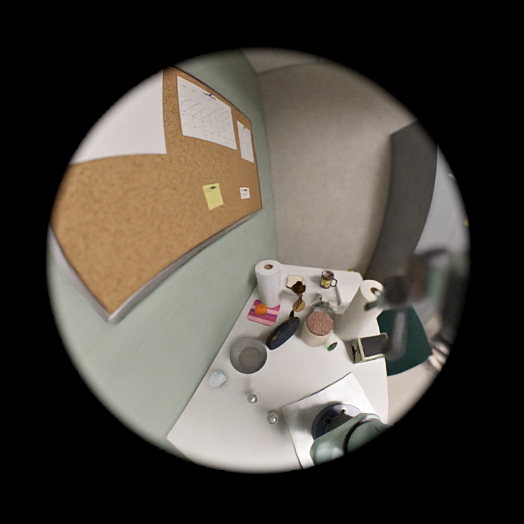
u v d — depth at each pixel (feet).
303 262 3.941
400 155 0.964
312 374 1.011
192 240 0.946
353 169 1.919
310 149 2.064
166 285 0.772
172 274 0.823
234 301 1.790
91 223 0.245
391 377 1.304
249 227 2.020
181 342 0.871
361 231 2.632
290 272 2.695
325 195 2.580
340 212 2.646
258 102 1.487
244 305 2.137
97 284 0.295
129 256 0.478
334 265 3.535
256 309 1.865
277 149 2.329
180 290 0.901
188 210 0.854
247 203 1.772
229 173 1.244
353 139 1.491
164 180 0.594
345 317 1.199
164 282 0.755
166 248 0.724
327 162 2.097
